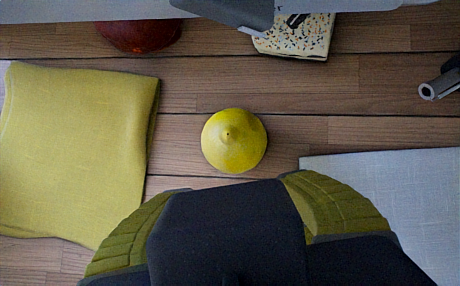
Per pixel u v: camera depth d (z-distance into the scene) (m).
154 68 0.511
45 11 0.182
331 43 0.475
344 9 0.167
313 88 0.469
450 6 0.457
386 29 0.466
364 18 0.473
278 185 0.110
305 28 0.442
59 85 0.517
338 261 0.109
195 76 0.499
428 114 0.441
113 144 0.498
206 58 0.500
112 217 0.481
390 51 0.461
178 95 0.498
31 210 0.501
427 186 0.421
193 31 0.510
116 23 0.462
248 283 0.085
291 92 0.473
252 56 0.490
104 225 0.481
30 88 0.528
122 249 0.153
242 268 0.085
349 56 0.468
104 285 0.116
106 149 0.498
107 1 0.169
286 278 0.085
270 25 0.122
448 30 0.453
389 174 0.429
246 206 0.095
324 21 0.440
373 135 0.448
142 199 0.483
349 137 0.452
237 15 0.116
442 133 0.435
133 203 0.480
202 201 0.105
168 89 0.502
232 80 0.489
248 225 0.085
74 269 0.483
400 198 0.424
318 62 0.474
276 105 0.474
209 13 0.114
